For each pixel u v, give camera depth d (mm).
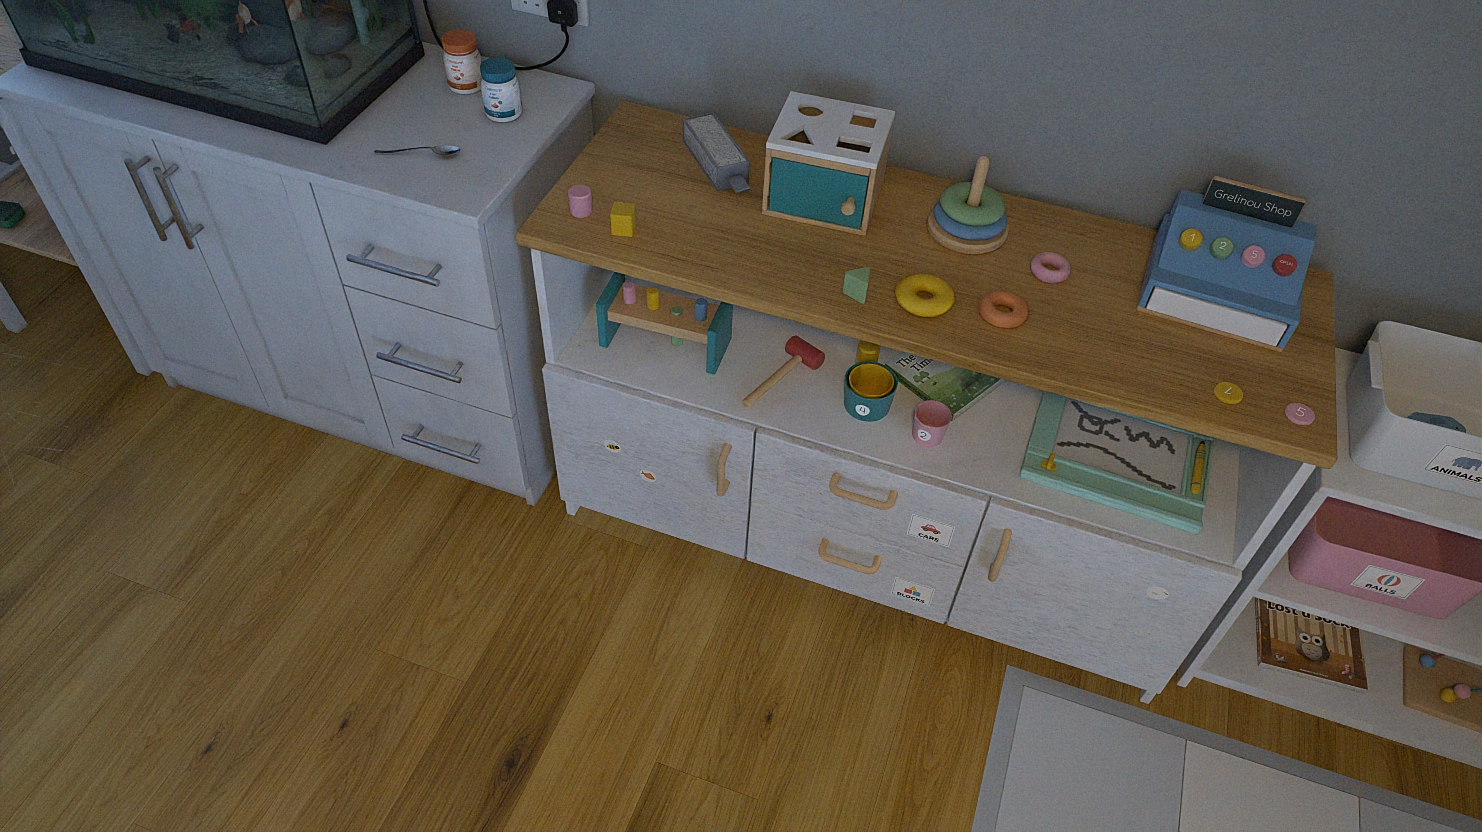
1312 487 1596
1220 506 1732
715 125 1784
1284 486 1519
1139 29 1530
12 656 1959
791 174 1629
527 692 1956
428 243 1729
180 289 2092
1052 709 1971
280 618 2035
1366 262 1660
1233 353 1534
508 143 1764
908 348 1531
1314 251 1677
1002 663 2038
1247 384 1494
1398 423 1494
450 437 2120
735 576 2142
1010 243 1679
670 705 1952
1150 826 1833
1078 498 1730
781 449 1804
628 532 2202
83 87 1819
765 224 1684
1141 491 1725
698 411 1824
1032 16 1569
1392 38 1425
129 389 2402
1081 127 1665
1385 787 1906
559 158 1871
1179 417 1450
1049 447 1770
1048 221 1721
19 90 1805
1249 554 1628
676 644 2035
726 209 1705
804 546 1981
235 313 2071
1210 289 1531
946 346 1518
